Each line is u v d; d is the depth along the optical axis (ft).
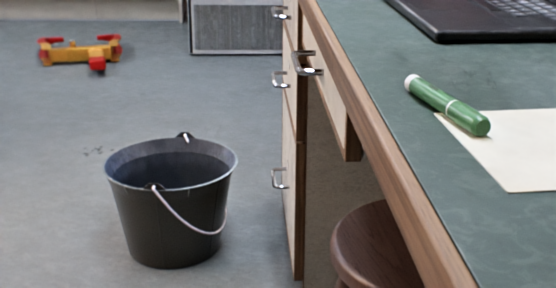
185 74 10.526
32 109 8.892
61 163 7.390
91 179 7.054
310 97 4.492
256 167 7.460
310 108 4.518
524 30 2.693
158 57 11.353
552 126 1.838
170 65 10.946
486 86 2.164
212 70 10.768
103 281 5.388
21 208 6.437
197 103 9.317
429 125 1.826
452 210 1.382
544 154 1.657
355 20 2.993
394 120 1.852
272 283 5.439
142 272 5.522
